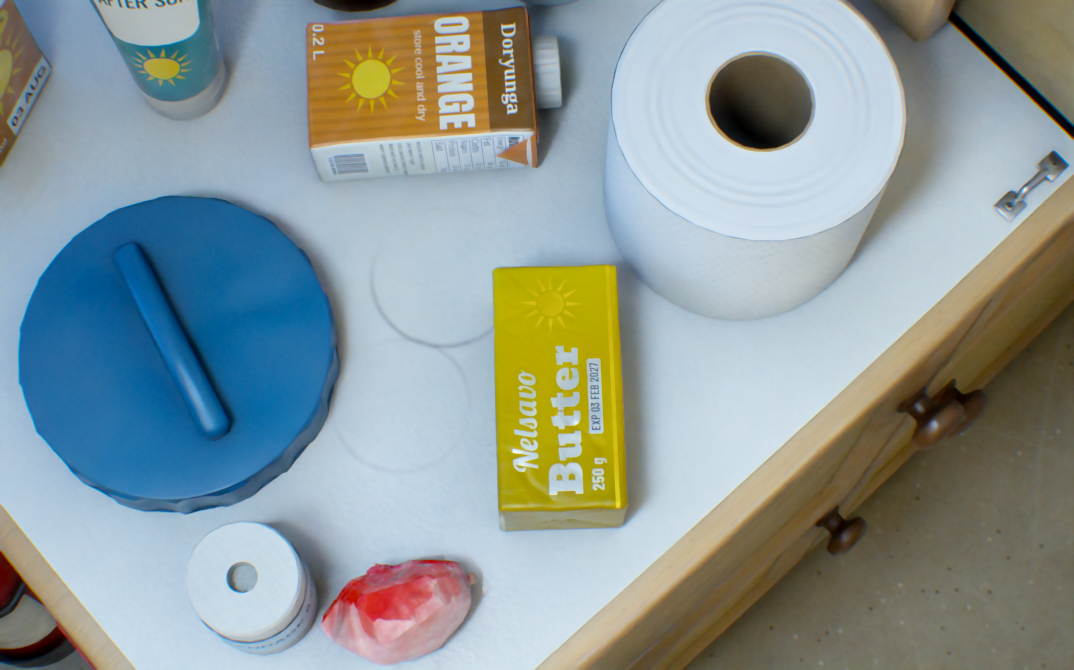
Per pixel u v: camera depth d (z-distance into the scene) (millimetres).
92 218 797
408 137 763
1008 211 793
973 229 792
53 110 813
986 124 807
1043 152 803
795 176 695
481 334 780
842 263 763
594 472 719
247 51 821
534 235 793
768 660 1540
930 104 810
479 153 778
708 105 704
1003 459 1590
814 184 694
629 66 709
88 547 754
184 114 804
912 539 1570
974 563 1562
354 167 784
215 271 764
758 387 772
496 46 774
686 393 771
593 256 790
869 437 1014
